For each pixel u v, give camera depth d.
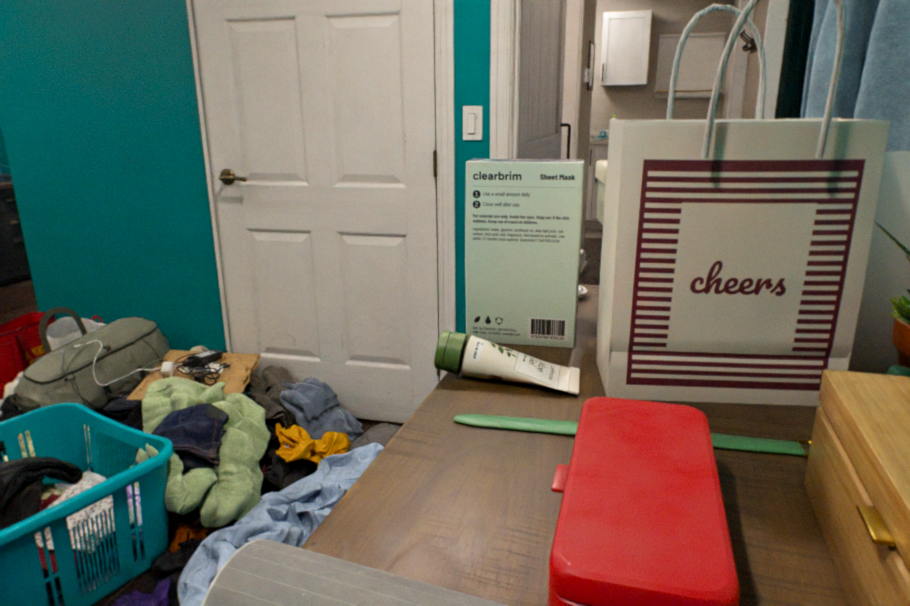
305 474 2.319
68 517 1.770
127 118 2.712
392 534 0.339
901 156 0.461
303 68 2.378
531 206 0.565
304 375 2.754
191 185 2.708
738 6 5.840
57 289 3.104
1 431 1.993
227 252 2.674
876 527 0.253
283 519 2.052
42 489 1.852
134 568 1.832
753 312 0.459
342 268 2.579
